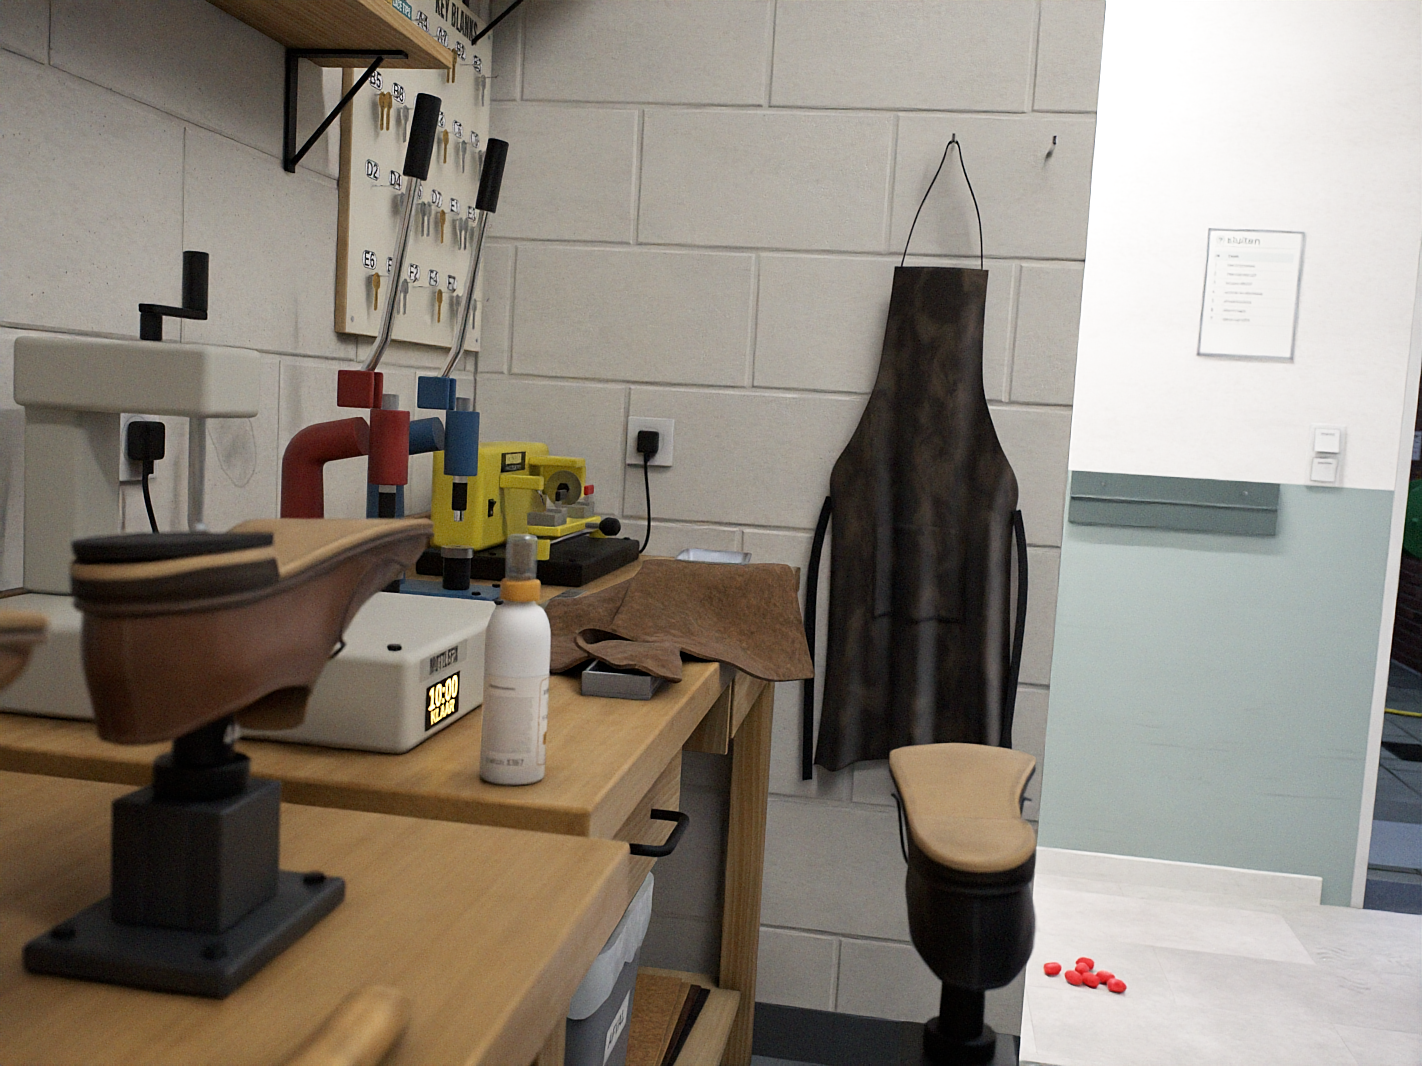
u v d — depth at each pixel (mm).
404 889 696
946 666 2201
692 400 2270
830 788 2285
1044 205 2145
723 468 2270
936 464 2151
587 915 694
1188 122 3172
